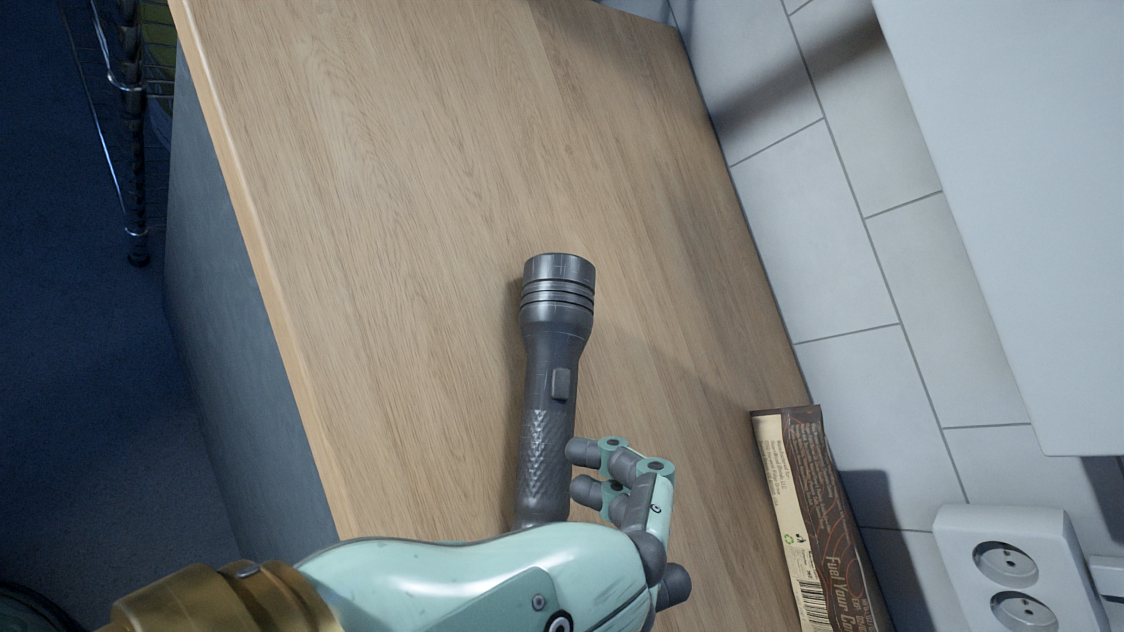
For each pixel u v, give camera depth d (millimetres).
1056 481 388
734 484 393
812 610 388
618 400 335
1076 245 257
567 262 275
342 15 273
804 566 391
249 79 233
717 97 514
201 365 618
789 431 398
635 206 401
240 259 330
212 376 565
